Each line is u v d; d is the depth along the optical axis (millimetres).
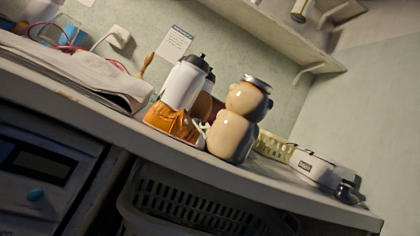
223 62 1019
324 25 1265
